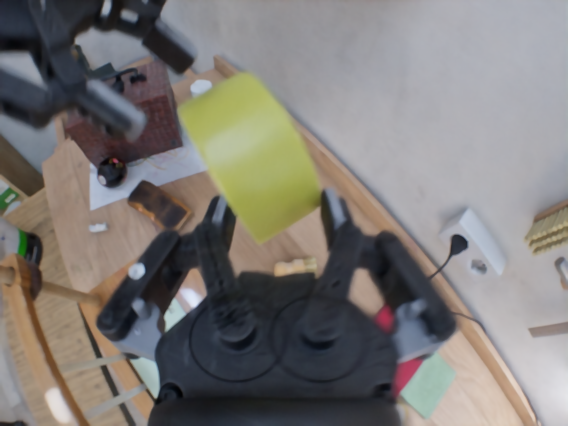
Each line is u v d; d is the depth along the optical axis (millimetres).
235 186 119
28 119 74
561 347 272
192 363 65
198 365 64
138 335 76
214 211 135
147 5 103
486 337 445
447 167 378
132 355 80
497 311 413
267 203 130
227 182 118
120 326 72
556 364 288
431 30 258
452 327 72
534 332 290
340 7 342
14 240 420
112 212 527
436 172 404
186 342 70
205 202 567
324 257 546
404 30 290
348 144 559
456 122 318
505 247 342
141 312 79
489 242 353
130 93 450
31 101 64
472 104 279
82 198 530
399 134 427
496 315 419
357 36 361
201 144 114
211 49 787
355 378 62
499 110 248
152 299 92
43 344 182
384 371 63
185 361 65
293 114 659
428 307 80
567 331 223
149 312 83
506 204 309
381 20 307
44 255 525
